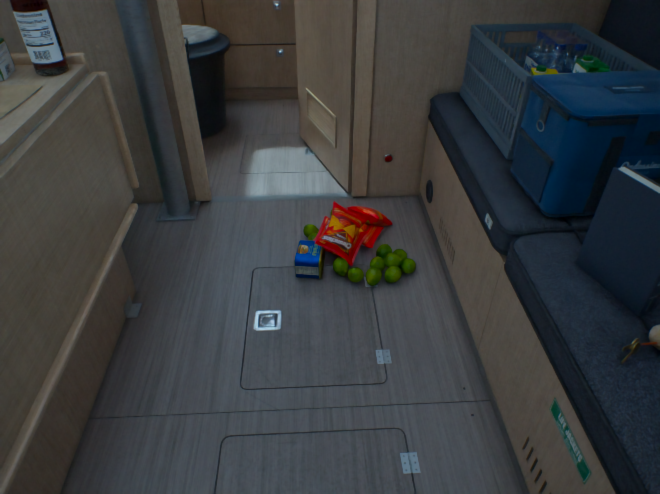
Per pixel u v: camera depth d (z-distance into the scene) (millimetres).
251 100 2878
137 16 1486
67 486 1109
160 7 1562
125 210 1363
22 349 862
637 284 884
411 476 1128
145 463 1151
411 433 1212
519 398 1106
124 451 1174
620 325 878
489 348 1285
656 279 846
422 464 1150
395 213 1964
